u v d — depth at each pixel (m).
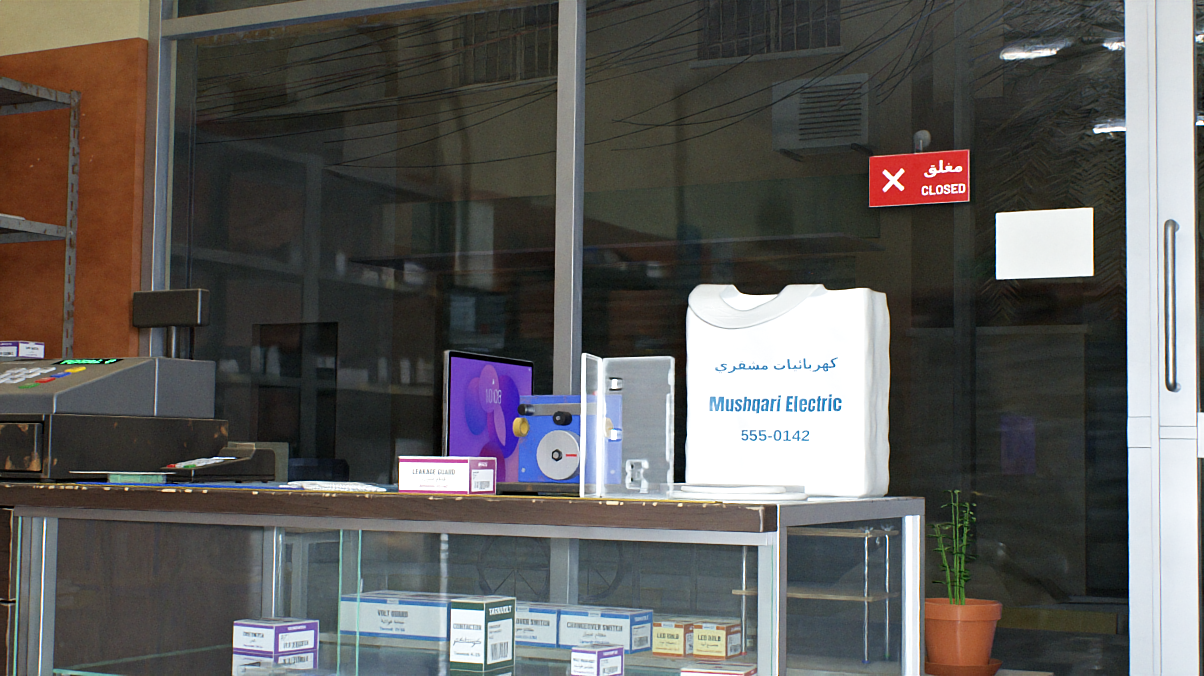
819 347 2.292
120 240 4.671
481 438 2.377
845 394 2.262
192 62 4.790
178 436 2.682
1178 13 3.426
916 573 2.306
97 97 4.745
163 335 4.752
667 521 1.877
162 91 4.702
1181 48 3.419
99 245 4.706
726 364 2.353
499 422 2.435
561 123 4.078
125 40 4.710
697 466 2.351
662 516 1.880
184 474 2.584
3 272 4.874
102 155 4.723
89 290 4.713
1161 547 3.375
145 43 4.711
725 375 2.352
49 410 2.474
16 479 2.697
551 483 2.170
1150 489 3.388
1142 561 3.386
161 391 2.667
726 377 2.352
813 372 2.296
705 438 2.352
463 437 2.323
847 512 2.058
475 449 2.359
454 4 4.403
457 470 2.077
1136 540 3.394
